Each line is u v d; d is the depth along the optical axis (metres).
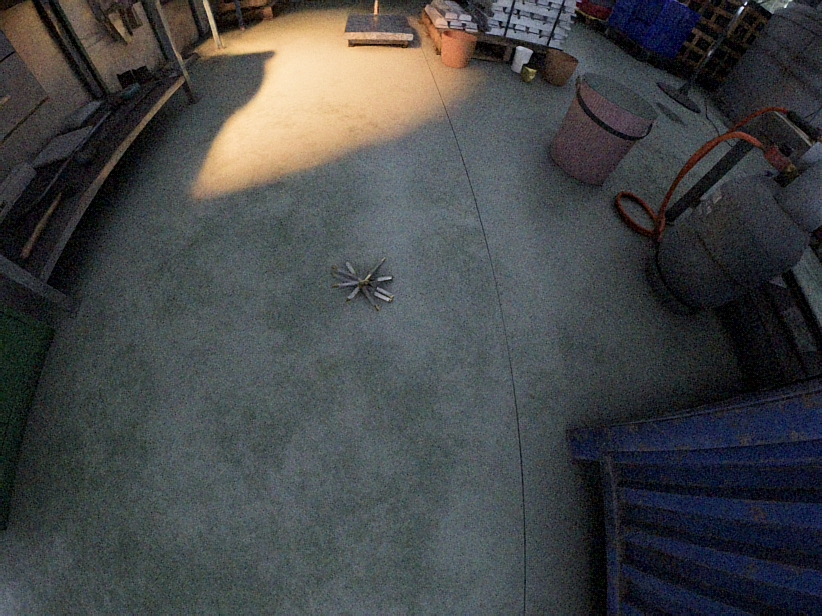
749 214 0.375
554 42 1.393
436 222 0.825
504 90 1.274
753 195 0.367
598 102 0.696
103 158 0.805
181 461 0.536
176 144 1.078
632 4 1.952
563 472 0.508
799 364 0.400
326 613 0.400
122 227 0.860
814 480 0.098
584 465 0.509
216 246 0.801
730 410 0.205
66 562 0.392
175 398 0.601
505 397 0.595
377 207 0.854
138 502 0.485
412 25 1.844
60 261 0.805
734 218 0.411
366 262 0.764
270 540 0.469
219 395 0.607
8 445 0.468
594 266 0.753
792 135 0.331
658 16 1.672
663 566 0.243
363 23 1.545
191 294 0.729
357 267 0.757
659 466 0.308
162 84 1.078
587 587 0.381
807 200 0.256
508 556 0.438
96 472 0.506
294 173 0.937
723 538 0.175
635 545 0.308
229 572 0.432
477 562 0.438
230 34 1.911
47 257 0.603
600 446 0.433
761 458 0.157
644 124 0.656
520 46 1.332
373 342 0.663
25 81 0.424
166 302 0.719
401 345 0.659
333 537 0.474
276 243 0.799
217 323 0.689
